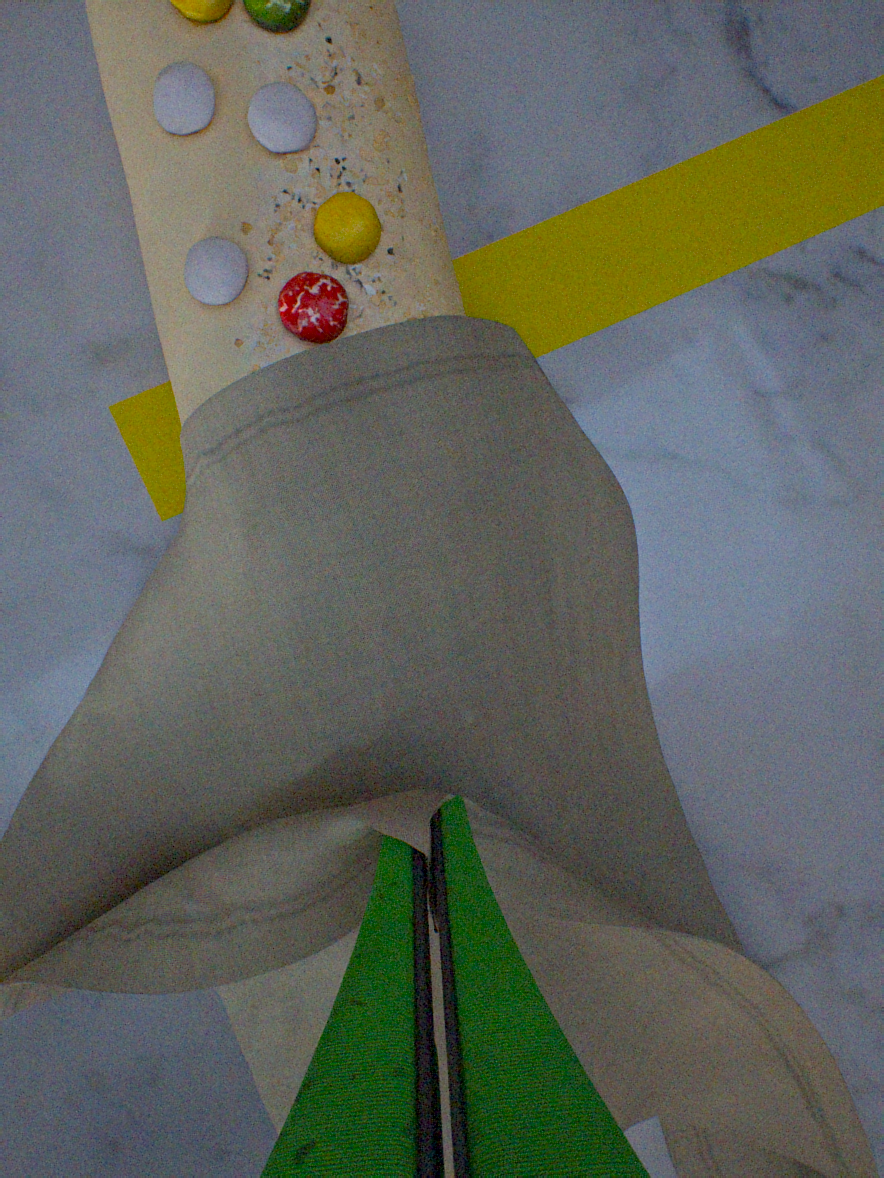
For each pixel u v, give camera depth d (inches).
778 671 9.33
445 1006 3.16
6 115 8.60
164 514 8.78
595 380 9.12
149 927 5.68
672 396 9.18
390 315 6.52
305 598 6.19
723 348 9.22
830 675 9.38
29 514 8.69
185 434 6.76
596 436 9.13
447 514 6.42
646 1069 7.06
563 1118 2.66
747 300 9.23
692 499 9.22
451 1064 2.91
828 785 9.40
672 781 8.89
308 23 6.35
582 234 9.06
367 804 4.43
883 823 9.46
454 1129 2.69
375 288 6.49
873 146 9.29
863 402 9.35
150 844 8.62
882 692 9.43
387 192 6.54
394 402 6.35
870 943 9.47
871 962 9.47
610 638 8.12
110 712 8.30
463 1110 2.78
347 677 6.18
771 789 9.35
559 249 9.05
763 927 9.37
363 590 6.15
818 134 9.24
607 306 9.10
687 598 9.24
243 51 6.29
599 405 9.12
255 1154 8.98
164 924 5.54
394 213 6.58
